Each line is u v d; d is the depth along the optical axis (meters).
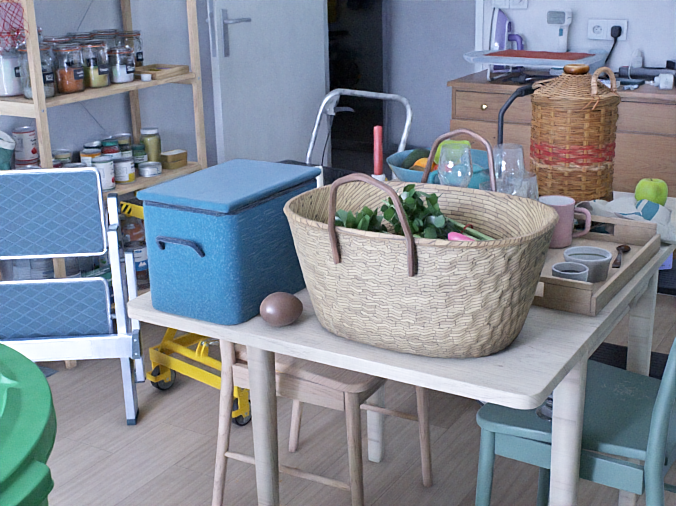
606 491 2.498
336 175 3.152
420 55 6.144
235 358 2.267
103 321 2.830
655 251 1.980
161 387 3.101
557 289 1.699
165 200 1.662
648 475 1.766
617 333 3.469
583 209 2.003
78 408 3.014
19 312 2.806
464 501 2.469
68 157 3.488
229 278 1.647
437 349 1.513
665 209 2.143
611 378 2.091
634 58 3.896
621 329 3.503
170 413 2.967
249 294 1.684
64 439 2.829
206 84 4.259
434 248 1.426
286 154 4.546
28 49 2.964
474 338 1.492
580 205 2.099
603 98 2.213
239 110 4.187
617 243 2.043
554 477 1.790
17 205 2.708
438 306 1.472
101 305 2.813
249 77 4.214
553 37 4.118
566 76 2.260
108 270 3.442
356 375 2.136
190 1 3.551
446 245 1.413
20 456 1.037
